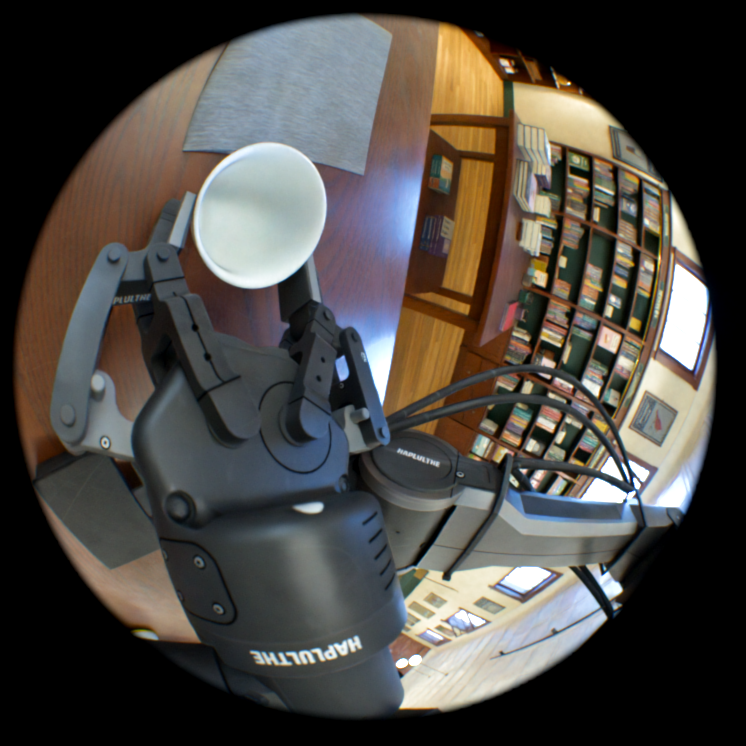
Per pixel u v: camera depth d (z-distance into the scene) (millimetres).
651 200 1209
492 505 131
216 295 158
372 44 117
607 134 1317
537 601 3285
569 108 1481
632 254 1798
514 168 905
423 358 2668
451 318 1356
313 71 113
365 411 129
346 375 291
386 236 253
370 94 156
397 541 139
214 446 69
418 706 2359
